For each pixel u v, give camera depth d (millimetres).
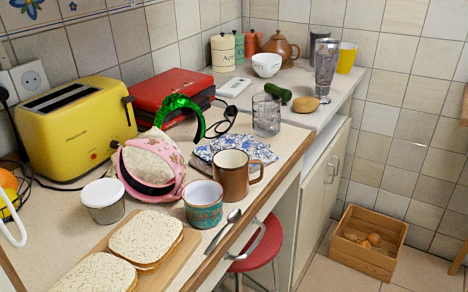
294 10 1523
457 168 1494
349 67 1400
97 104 829
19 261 643
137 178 794
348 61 1378
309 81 1361
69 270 624
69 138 784
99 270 573
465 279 1640
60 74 944
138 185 785
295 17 1536
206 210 672
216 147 925
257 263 981
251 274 1557
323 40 1130
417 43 1341
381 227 1814
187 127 1064
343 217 1760
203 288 702
